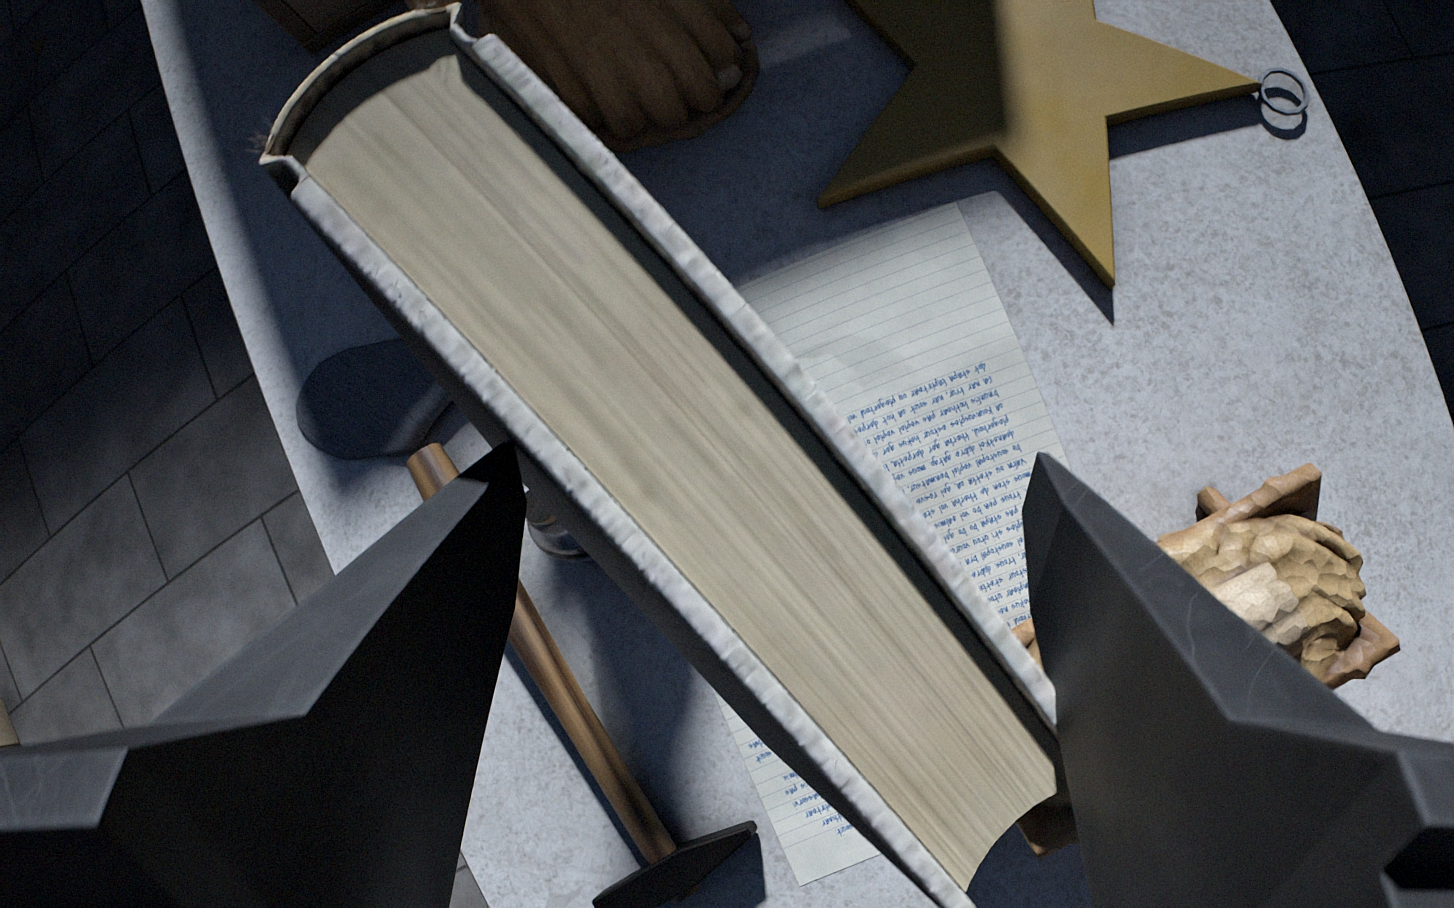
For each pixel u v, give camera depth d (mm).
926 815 119
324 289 395
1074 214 375
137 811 50
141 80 892
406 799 90
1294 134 365
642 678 457
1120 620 94
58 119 897
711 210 387
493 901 492
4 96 869
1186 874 89
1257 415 411
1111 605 96
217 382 1051
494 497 99
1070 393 412
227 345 1036
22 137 900
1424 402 404
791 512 103
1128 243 388
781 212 388
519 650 435
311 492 428
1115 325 401
